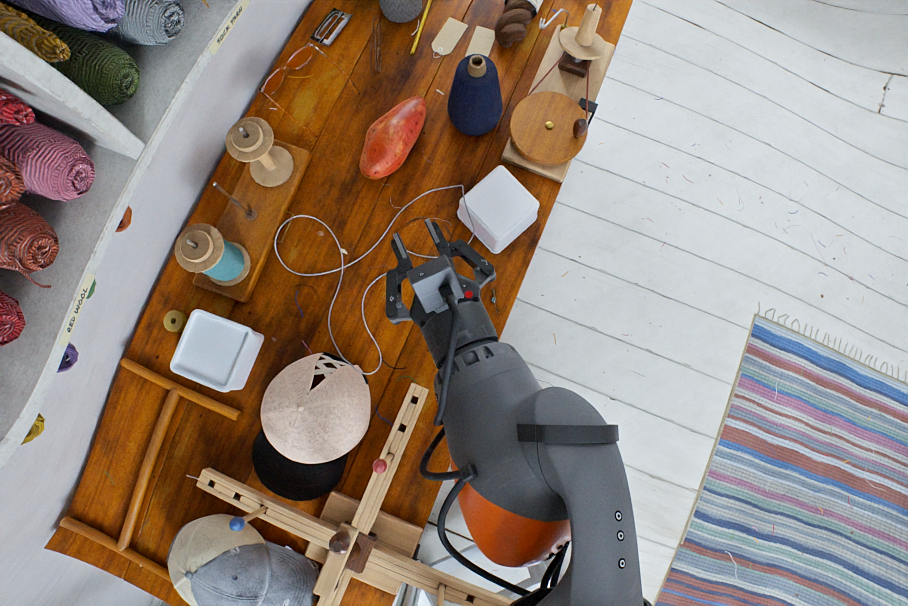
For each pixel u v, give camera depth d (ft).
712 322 5.544
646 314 5.553
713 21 6.268
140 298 3.074
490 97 2.934
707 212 5.773
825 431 5.314
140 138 1.510
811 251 5.706
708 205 5.788
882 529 5.115
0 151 1.267
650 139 5.932
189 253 2.628
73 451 2.811
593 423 1.421
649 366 5.452
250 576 2.497
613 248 5.685
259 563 2.581
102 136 1.347
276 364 3.014
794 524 5.126
